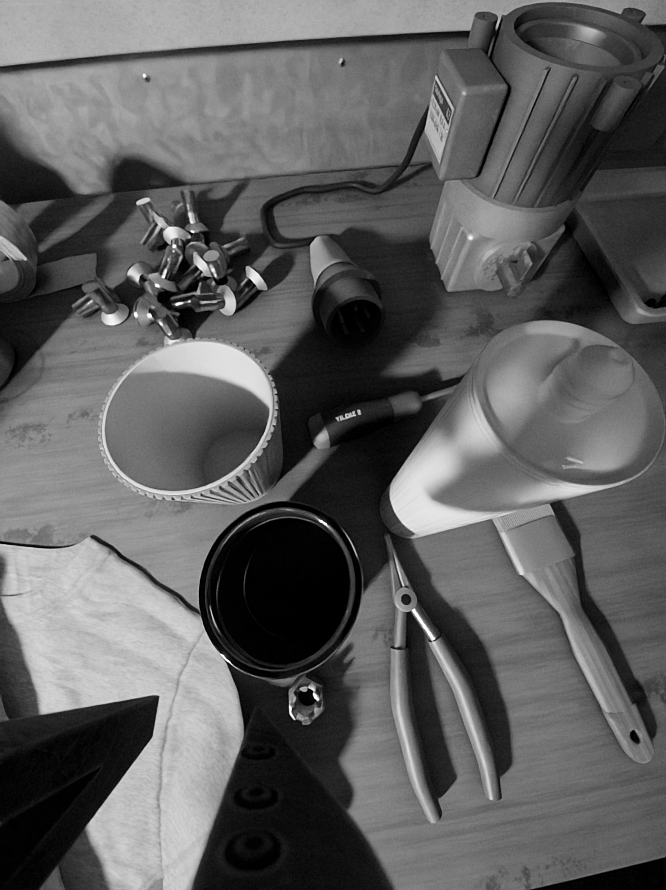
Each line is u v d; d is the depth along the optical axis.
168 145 0.435
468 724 0.206
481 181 0.261
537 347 0.088
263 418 0.260
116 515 0.266
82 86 0.369
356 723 0.216
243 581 0.241
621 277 0.323
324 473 0.279
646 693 0.221
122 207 0.406
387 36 0.367
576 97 0.196
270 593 0.245
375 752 0.210
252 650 0.176
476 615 0.240
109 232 0.389
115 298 0.337
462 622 0.238
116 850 0.190
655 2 0.322
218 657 0.228
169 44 0.309
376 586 0.247
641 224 0.391
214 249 0.348
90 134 0.411
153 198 0.412
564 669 0.227
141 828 0.194
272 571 0.251
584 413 0.075
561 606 0.233
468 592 0.245
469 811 0.199
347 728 0.215
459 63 0.213
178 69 0.369
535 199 0.253
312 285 0.357
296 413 0.300
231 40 0.313
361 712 0.218
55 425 0.296
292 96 0.406
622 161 0.443
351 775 0.206
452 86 0.213
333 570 0.251
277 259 0.372
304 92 0.404
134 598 0.241
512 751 0.210
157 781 0.202
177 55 0.358
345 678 0.225
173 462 0.233
